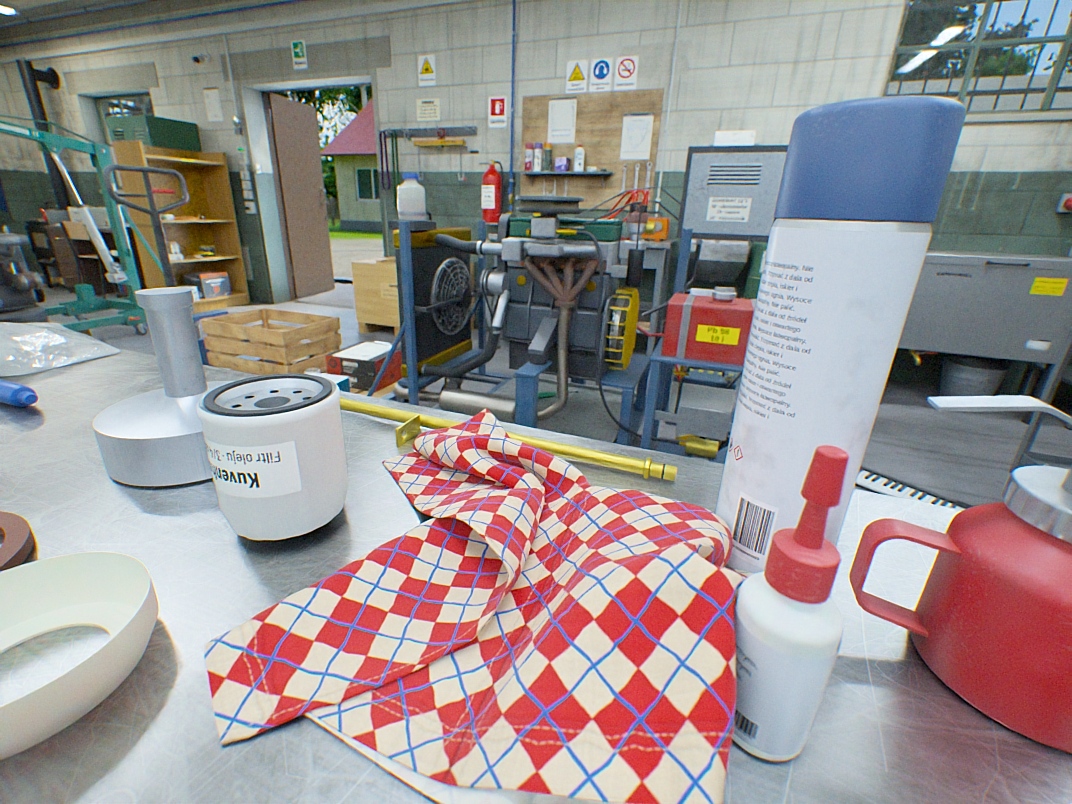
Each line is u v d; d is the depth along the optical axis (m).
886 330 0.215
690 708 0.162
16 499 0.328
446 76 3.858
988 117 2.780
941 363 3.247
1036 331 2.545
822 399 0.227
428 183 4.202
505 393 2.292
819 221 0.210
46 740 0.183
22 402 0.463
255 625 0.216
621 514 0.274
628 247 1.794
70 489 0.341
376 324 4.314
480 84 3.783
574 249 1.689
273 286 5.272
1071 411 2.909
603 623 0.194
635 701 0.174
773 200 1.801
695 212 1.909
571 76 3.524
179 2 4.552
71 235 5.159
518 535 0.272
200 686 0.205
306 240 5.679
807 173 0.211
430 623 0.234
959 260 2.564
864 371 0.220
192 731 0.187
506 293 1.875
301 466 0.275
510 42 3.608
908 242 0.201
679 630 0.184
